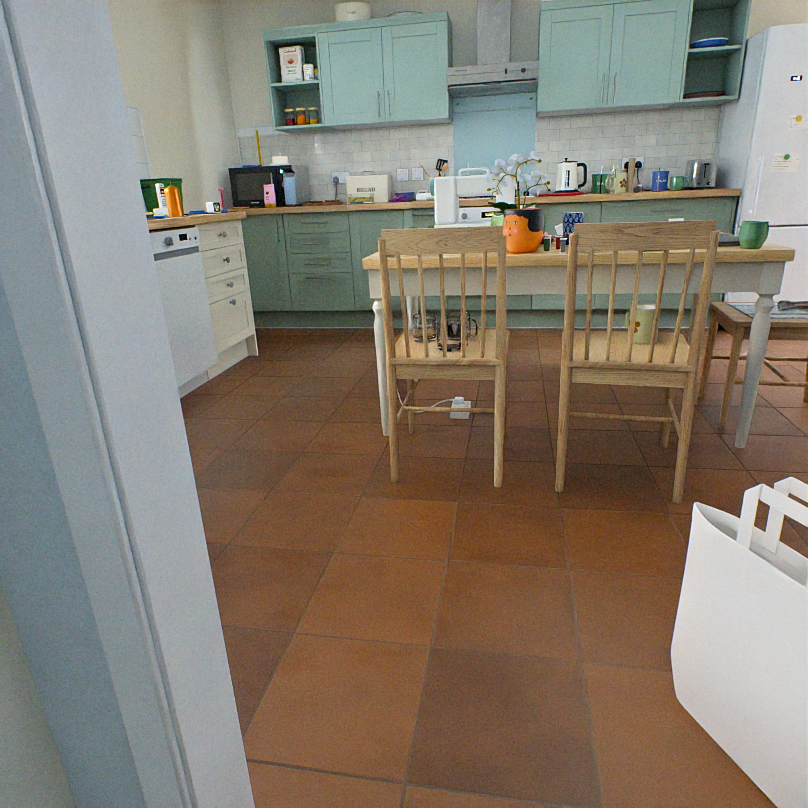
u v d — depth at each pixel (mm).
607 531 1751
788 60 3334
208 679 766
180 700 701
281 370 3511
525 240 2133
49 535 631
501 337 1878
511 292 2206
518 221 2116
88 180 530
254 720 1172
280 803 1010
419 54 3959
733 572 987
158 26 3643
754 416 2536
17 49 455
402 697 1210
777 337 2269
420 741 1111
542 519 1829
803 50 3306
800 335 2246
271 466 2270
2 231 498
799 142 3460
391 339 1951
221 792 809
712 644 1052
